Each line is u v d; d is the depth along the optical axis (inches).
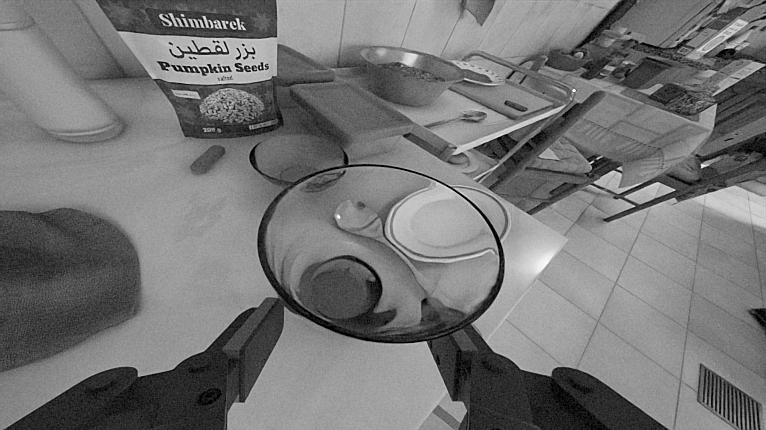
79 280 6.73
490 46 35.93
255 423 5.68
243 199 10.09
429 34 26.81
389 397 6.46
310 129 14.60
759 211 78.89
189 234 8.60
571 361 35.22
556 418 2.28
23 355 5.53
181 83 9.71
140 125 12.10
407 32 24.80
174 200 9.46
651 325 41.83
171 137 11.91
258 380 6.22
